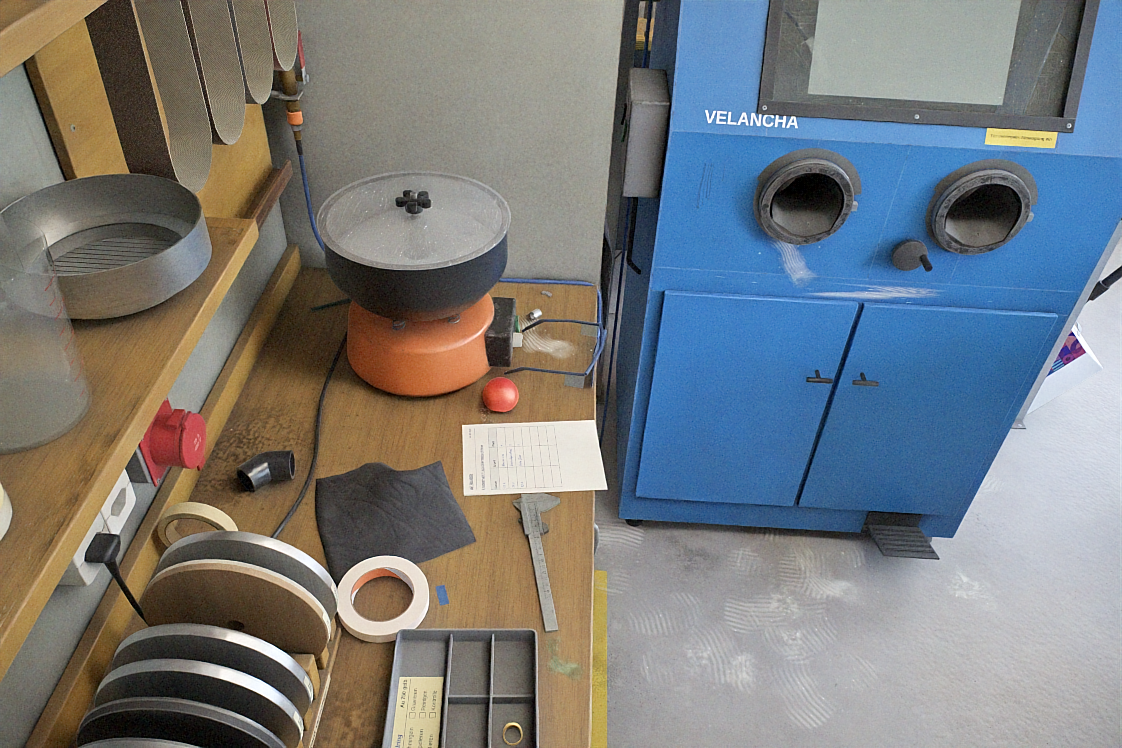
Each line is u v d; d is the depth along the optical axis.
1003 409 2.010
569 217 1.599
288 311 1.574
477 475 1.289
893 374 1.955
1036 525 2.462
